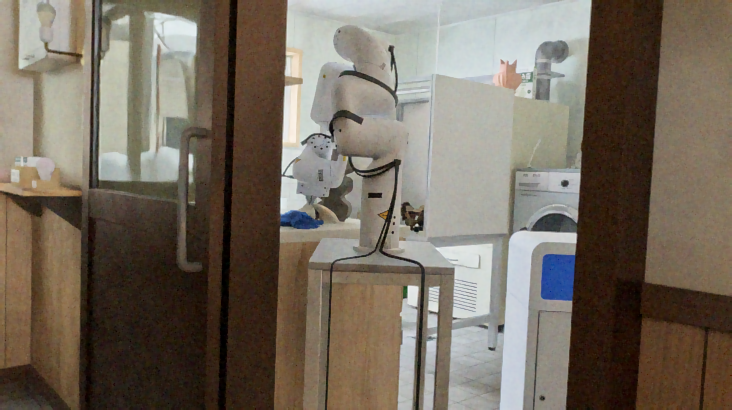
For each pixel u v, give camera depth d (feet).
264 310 4.705
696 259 2.062
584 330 2.125
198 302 4.505
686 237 2.086
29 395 8.636
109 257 6.105
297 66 17.512
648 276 2.184
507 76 13.657
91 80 6.401
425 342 5.467
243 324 4.591
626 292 2.101
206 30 4.385
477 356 11.409
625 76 2.010
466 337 12.719
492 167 11.301
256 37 4.493
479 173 11.057
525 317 6.700
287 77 5.820
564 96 15.300
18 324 9.107
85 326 6.572
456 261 14.026
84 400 6.613
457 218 10.734
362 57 4.861
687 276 2.084
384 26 18.696
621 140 2.021
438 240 10.519
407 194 13.741
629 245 2.091
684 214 2.090
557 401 6.635
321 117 5.331
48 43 7.167
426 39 18.871
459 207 10.749
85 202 6.550
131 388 5.665
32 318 9.134
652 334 2.174
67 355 7.741
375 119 4.603
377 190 4.596
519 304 7.015
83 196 6.602
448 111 10.378
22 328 9.146
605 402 2.068
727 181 1.989
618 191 2.030
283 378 5.475
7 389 8.821
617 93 2.031
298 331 5.548
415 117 13.540
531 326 6.599
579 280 2.138
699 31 2.051
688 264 2.081
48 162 6.991
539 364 6.619
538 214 12.657
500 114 11.349
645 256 2.179
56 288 8.116
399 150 4.608
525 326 6.682
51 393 8.248
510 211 13.453
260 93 4.548
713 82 2.019
